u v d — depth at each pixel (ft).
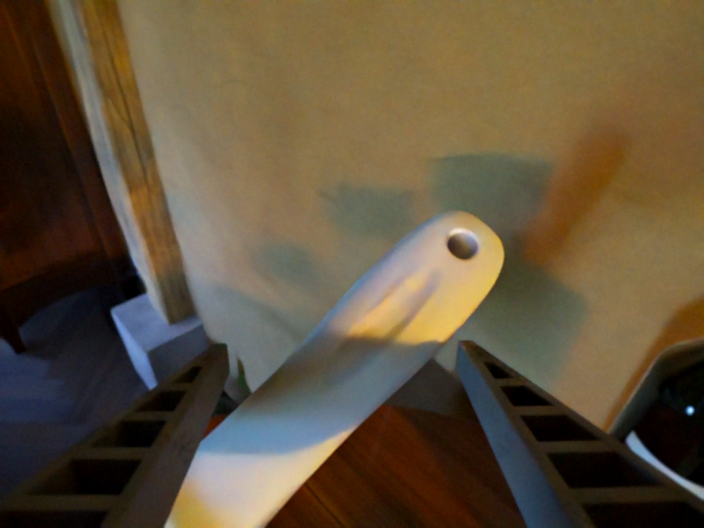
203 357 0.426
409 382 2.032
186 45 2.261
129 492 0.254
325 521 1.244
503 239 1.346
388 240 1.736
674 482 0.255
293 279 2.448
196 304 4.023
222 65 2.091
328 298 2.255
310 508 1.271
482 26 1.128
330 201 1.908
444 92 1.287
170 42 2.372
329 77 1.605
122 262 5.200
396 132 1.482
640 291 1.109
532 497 0.279
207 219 3.005
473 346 0.443
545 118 1.108
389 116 1.476
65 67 4.034
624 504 0.243
